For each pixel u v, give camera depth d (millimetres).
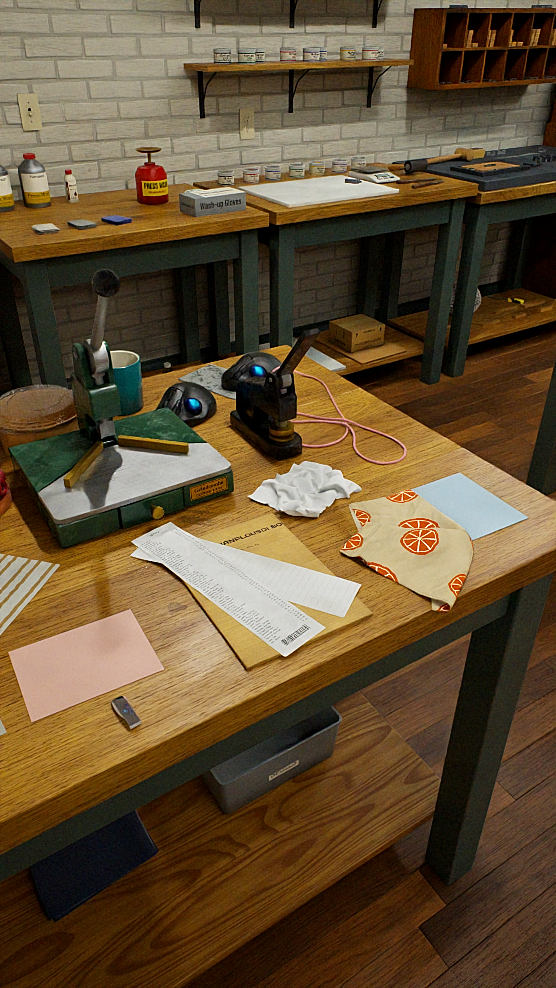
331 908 1412
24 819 636
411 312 4033
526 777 1658
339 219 2741
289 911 1265
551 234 4077
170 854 1336
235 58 2875
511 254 4191
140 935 1220
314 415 1265
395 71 3289
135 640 799
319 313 3710
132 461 1031
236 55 2874
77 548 941
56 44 2525
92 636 804
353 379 3511
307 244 2716
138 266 2396
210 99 2896
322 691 884
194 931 1226
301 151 3219
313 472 1072
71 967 1181
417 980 1310
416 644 954
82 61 2591
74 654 781
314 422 1242
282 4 2879
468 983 1307
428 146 3586
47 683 747
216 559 913
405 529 955
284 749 1525
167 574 896
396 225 2903
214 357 3384
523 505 1029
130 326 3173
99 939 1215
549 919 1400
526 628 1080
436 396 3353
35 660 774
